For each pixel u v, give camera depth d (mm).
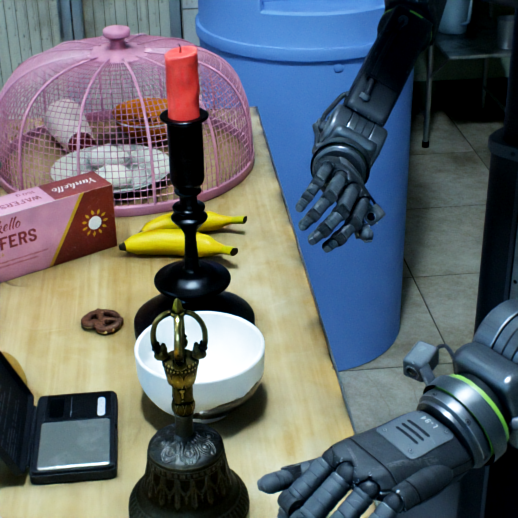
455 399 688
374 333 2389
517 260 1282
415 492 649
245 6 2024
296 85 2059
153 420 1003
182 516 829
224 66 1507
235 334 1038
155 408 1020
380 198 2232
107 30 1455
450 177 3313
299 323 1151
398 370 2386
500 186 1267
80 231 1278
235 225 1364
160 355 796
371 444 672
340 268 2258
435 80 3792
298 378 1060
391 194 2257
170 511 830
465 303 2638
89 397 1014
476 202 3150
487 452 686
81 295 1213
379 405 2271
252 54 2052
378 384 2340
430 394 700
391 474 652
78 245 1284
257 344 1009
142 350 1005
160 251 1284
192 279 1093
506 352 712
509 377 685
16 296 1214
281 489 678
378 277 2325
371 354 2410
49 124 1601
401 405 2270
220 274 1112
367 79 1230
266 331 1138
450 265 2812
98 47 1494
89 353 1107
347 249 2242
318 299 2285
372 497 648
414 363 773
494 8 3690
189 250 1093
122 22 3017
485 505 1475
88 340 1129
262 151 1580
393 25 1274
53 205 1242
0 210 1218
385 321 2407
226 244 1318
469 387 688
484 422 678
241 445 968
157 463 825
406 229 3002
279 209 1404
